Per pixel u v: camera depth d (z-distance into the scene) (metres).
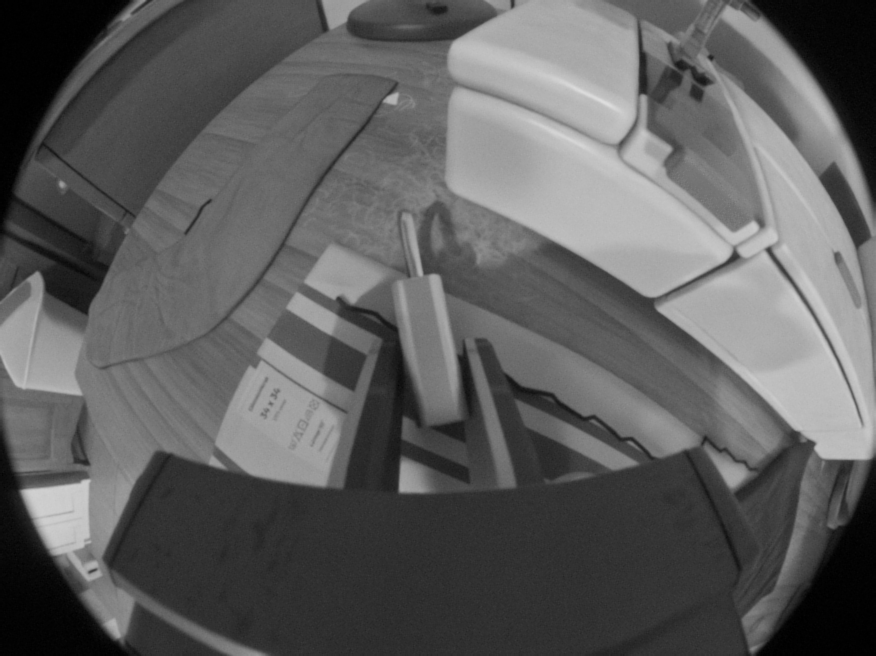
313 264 0.118
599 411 0.106
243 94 0.152
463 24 0.152
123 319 0.106
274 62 0.268
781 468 0.086
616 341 0.113
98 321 0.105
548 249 0.121
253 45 0.216
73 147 0.083
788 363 0.066
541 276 0.118
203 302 0.109
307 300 0.113
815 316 0.075
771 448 0.099
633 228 0.077
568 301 0.116
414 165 0.129
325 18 0.277
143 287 0.109
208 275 0.112
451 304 0.114
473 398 0.072
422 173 0.128
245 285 0.112
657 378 0.109
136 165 0.180
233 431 0.101
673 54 0.057
